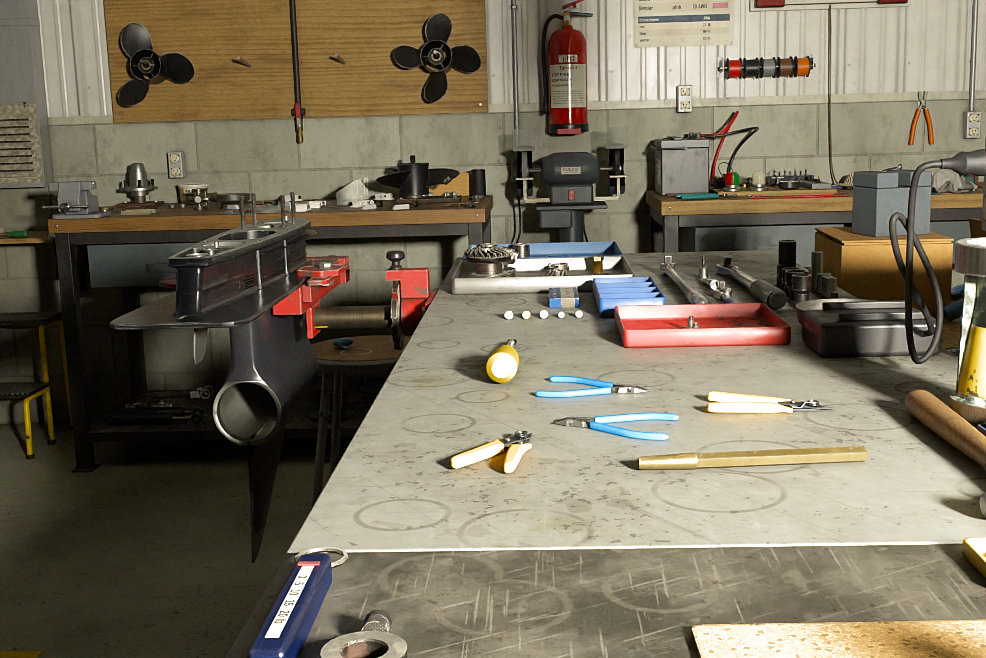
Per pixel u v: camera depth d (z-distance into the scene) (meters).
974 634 0.686
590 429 1.169
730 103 4.602
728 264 2.231
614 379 1.384
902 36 4.536
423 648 0.697
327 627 0.730
